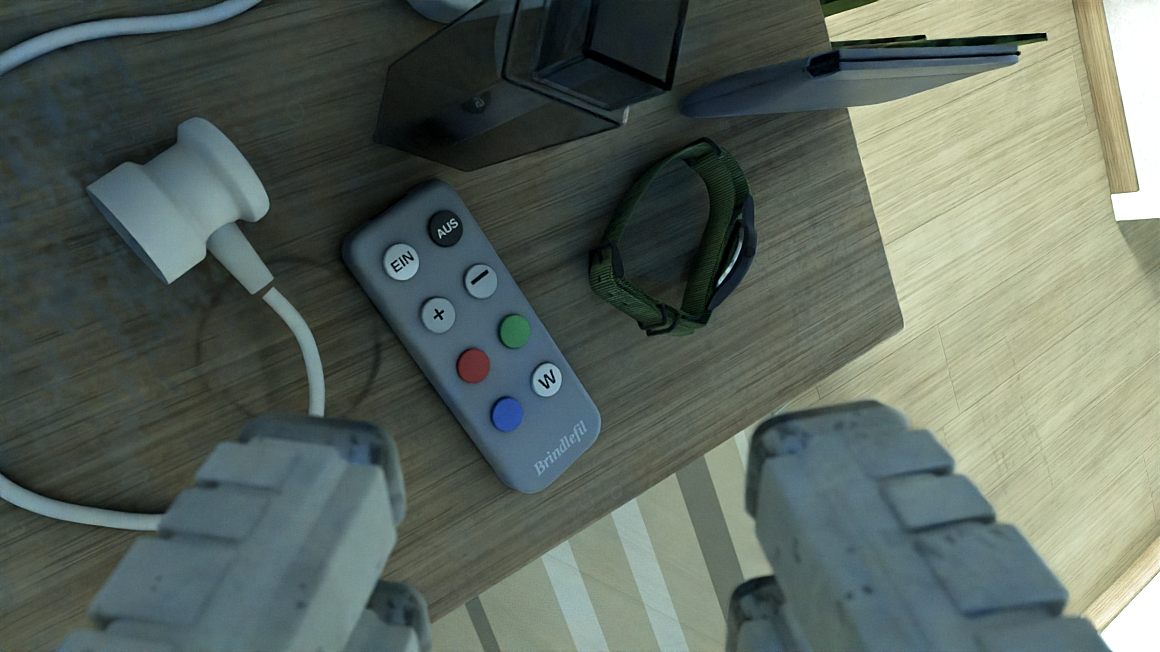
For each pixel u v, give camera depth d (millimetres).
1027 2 1814
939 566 85
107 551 284
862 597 85
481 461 349
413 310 316
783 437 102
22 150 269
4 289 268
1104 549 2016
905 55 322
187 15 286
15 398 270
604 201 374
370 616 119
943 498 93
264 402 307
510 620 1254
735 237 370
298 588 88
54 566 276
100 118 279
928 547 87
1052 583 83
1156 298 2096
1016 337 1826
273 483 98
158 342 290
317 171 314
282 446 103
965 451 1754
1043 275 1867
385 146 326
